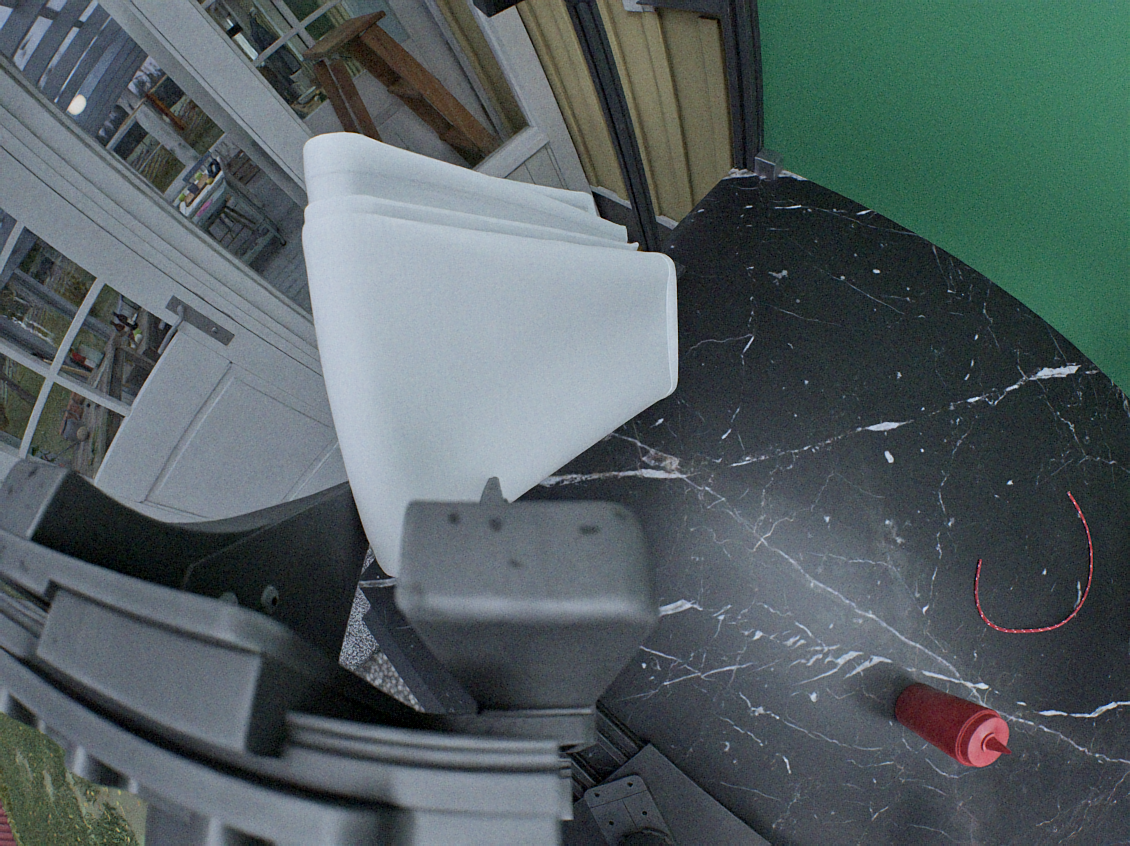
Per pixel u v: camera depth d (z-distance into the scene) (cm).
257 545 7.6
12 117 28.0
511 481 15.9
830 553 43.6
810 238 58.7
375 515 12.1
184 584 5.4
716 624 45.0
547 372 17.9
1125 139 14.1
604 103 38.2
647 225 53.5
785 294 56.9
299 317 116.0
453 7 112.0
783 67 47.5
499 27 95.6
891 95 38.4
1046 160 25.9
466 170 13.9
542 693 5.4
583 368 20.2
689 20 67.3
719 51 68.4
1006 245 39.6
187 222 79.0
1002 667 29.8
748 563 46.4
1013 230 37.0
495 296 14.5
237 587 6.8
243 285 97.8
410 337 12.1
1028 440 37.6
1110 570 25.9
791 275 57.6
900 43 31.2
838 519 44.6
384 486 11.9
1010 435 39.0
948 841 22.6
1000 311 44.1
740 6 40.0
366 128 109.7
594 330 20.7
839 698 36.9
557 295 17.2
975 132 32.3
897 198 51.0
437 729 6.1
